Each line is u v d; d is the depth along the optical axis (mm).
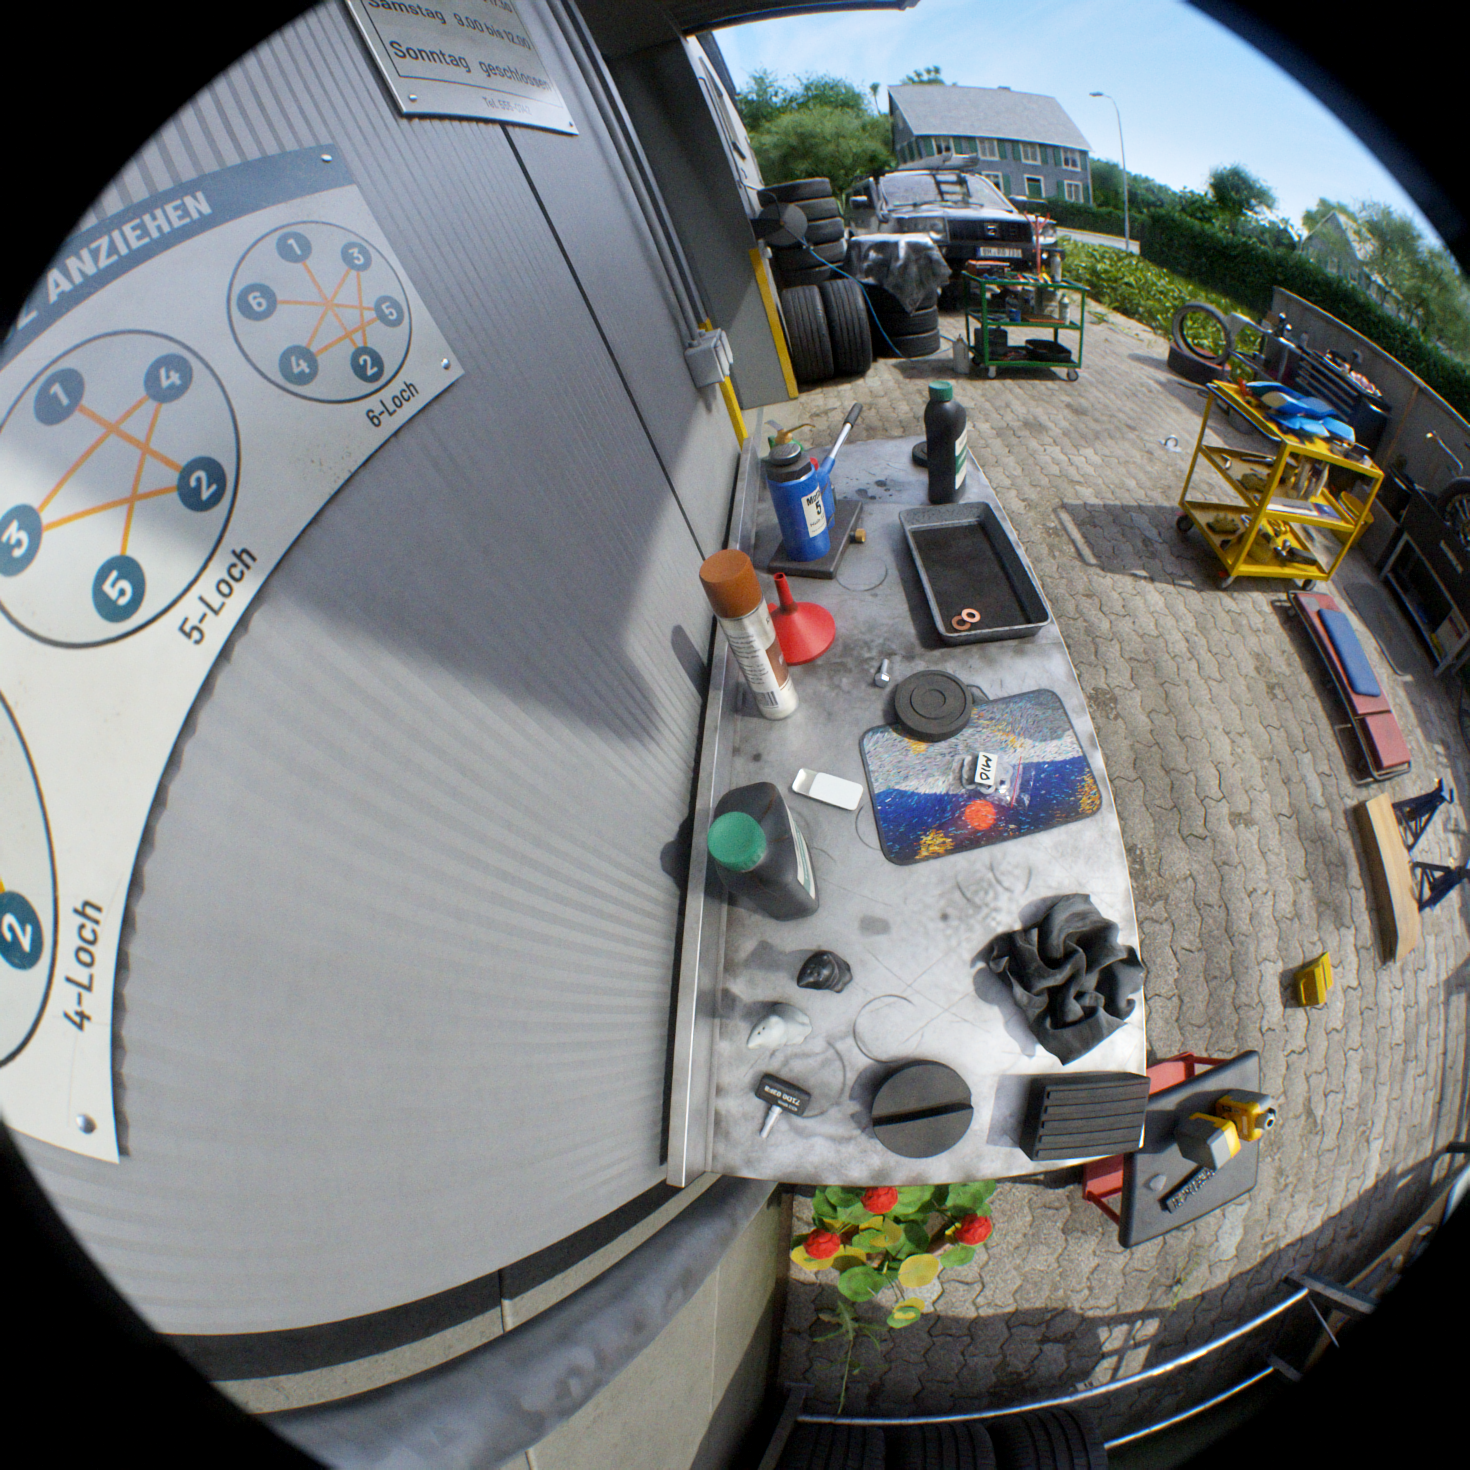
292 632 146
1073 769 501
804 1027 427
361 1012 153
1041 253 2724
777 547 836
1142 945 982
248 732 124
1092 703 1379
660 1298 186
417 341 183
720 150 1422
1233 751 1121
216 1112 62
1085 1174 654
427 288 179
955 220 2726
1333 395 993
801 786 592
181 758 92
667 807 525
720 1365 365
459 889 235
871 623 692
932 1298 623
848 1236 662
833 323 2567
